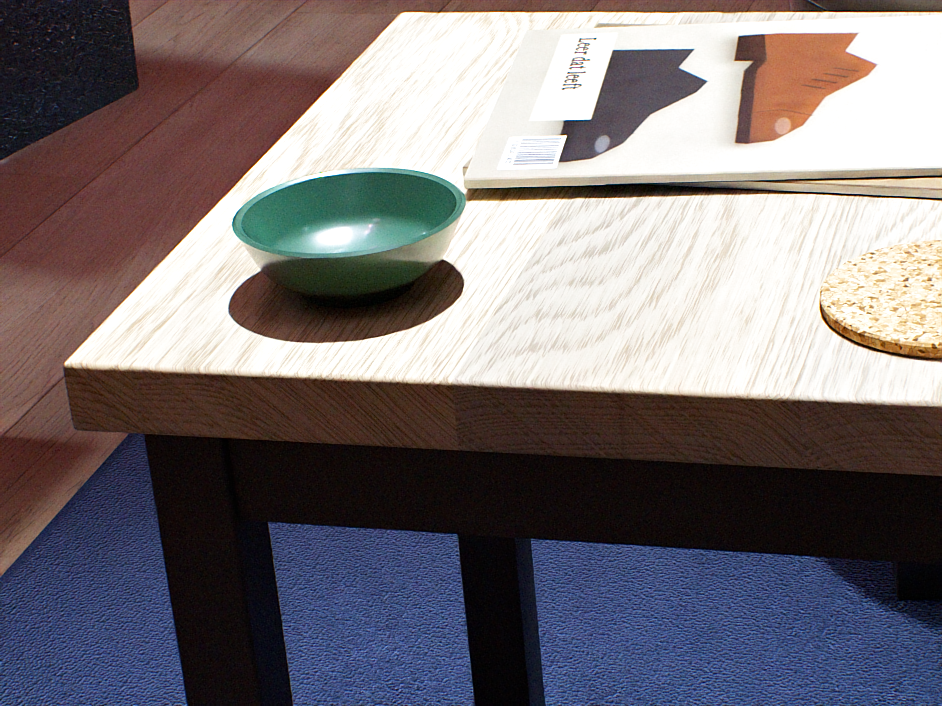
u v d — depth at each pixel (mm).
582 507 938
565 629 1647
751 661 1591
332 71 2812
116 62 2764
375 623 1675
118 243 2380
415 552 1760
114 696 1619
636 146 1082
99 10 2803
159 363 939
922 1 1438
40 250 2381
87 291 2276
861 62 1159
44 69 2660
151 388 940
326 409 922
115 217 2445
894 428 860
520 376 900
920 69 1143
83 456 1962
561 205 1052
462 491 950
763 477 910
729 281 963
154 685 1627
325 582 1732
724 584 1682
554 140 1098
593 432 894
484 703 1453
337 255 937
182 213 2439
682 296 954
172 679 1632
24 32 2622
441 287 982
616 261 991
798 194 1040
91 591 1750
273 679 1031
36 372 2119
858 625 1619
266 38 2951
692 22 1271
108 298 2256
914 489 895
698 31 1224
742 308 938
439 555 1753
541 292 969
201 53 2919
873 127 1078
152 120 2709
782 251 985
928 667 1566
